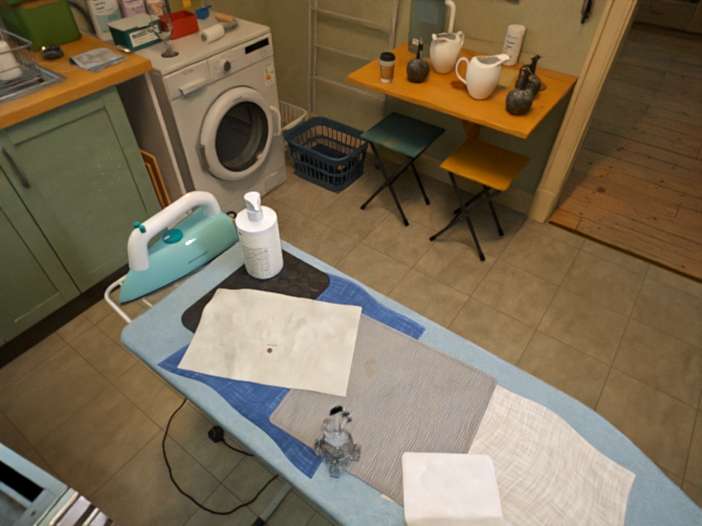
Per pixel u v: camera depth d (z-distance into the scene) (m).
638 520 0.617
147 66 1.646
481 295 2.053
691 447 1.570
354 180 2.653
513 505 0.629
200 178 2.106
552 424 0.711
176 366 0.782
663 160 2.838
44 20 1.652
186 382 0.761
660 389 1.726
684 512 0.624
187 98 1.864
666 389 1.726
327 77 2.752
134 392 1.709
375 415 0.718
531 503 0.631
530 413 0.724
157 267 0.902
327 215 2.448
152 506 1.433
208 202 0.950
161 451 1.554
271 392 0.748
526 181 2.358
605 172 2.745
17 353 1.806
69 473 1.502
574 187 2.635
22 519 0.857
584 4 1.743
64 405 1.672
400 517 0.618
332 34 2.551
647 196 2.577
